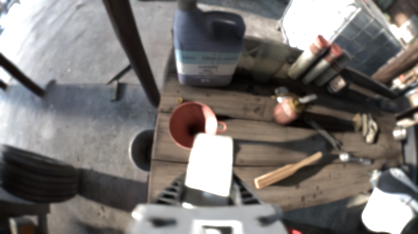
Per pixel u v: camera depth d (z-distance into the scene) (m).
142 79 0.982
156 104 1.351
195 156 0.138
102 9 1.834
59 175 0.686
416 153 0.655
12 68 0.665
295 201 0.472
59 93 1.309
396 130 0.648
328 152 0.550
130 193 1.139
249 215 0.064
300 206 0.467
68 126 1.219
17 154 0.439
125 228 1.025
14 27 1.614
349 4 0.743
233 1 2.145
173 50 0.610
